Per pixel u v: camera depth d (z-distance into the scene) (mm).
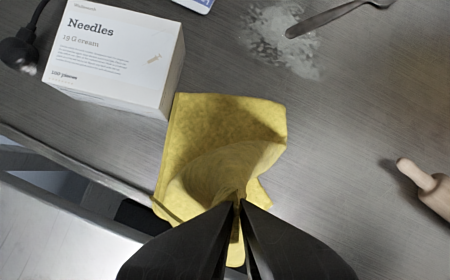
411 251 359
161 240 88
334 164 360
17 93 337
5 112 335
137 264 72
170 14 360
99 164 339
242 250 227
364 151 365
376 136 367
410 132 372
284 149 325
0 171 351
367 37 378
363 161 363
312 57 369
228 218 122
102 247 315
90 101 331
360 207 358
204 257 78
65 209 318
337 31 375
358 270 352
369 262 354
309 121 362
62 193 1208
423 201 345
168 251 80
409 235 361
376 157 365
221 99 347
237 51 362
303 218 352
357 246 354
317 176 357
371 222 358
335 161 361
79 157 337
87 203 1002
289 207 352
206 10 360
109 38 276
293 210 352
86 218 321
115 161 340
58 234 312
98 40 275
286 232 95
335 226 354
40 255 308
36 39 344
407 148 370
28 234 309
